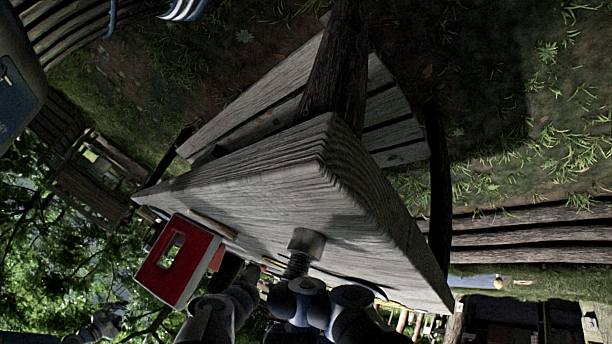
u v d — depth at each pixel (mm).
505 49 298
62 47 382
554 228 333
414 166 891
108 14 438
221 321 87
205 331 77
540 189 416
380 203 110
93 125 3518
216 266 629
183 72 1173
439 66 499
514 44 268
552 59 193
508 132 434
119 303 601
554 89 226
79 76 2043
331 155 94
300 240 156
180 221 494
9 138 334
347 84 178
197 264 428
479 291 811
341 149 99
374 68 446
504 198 604
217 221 331
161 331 9633
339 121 104
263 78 668
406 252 125
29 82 311
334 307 75
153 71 1357
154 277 419
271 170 119
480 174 635
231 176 163
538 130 330
